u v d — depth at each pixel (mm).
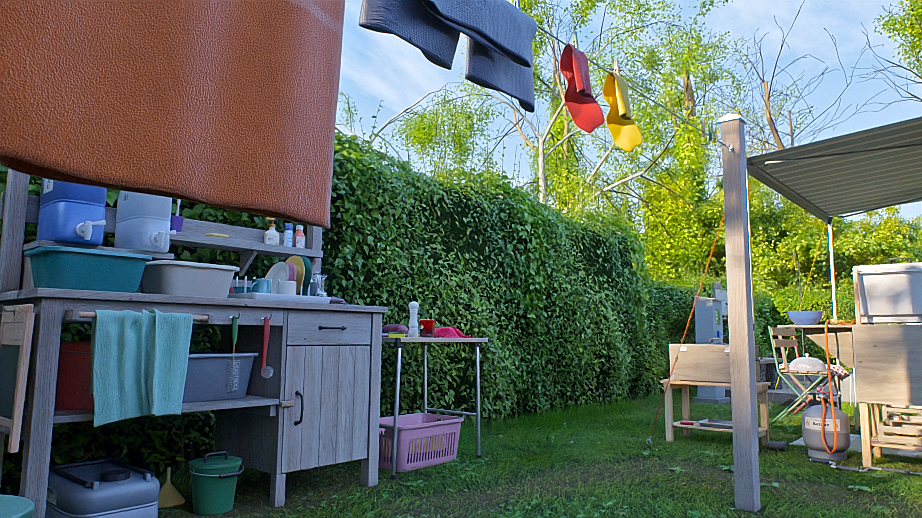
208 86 923
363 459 2986
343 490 2840
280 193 1000
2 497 1182
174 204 3176
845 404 6899
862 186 4881
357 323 2975
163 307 2299
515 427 4866
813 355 10520
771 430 4910
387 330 3718
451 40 1393
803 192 4985
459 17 1371
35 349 2002
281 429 2631
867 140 3805
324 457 2783
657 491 2922
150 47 858
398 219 4402
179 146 876
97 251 2135
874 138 3775
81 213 2352
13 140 729
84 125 791
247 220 3438
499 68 1524
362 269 4062
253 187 966
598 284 6444
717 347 4170
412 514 2477
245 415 2798
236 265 3627
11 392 1991
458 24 1373
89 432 2860
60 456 2901
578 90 1743
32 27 741
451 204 5010
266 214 1025
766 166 4245
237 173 951
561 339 5706
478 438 3655
